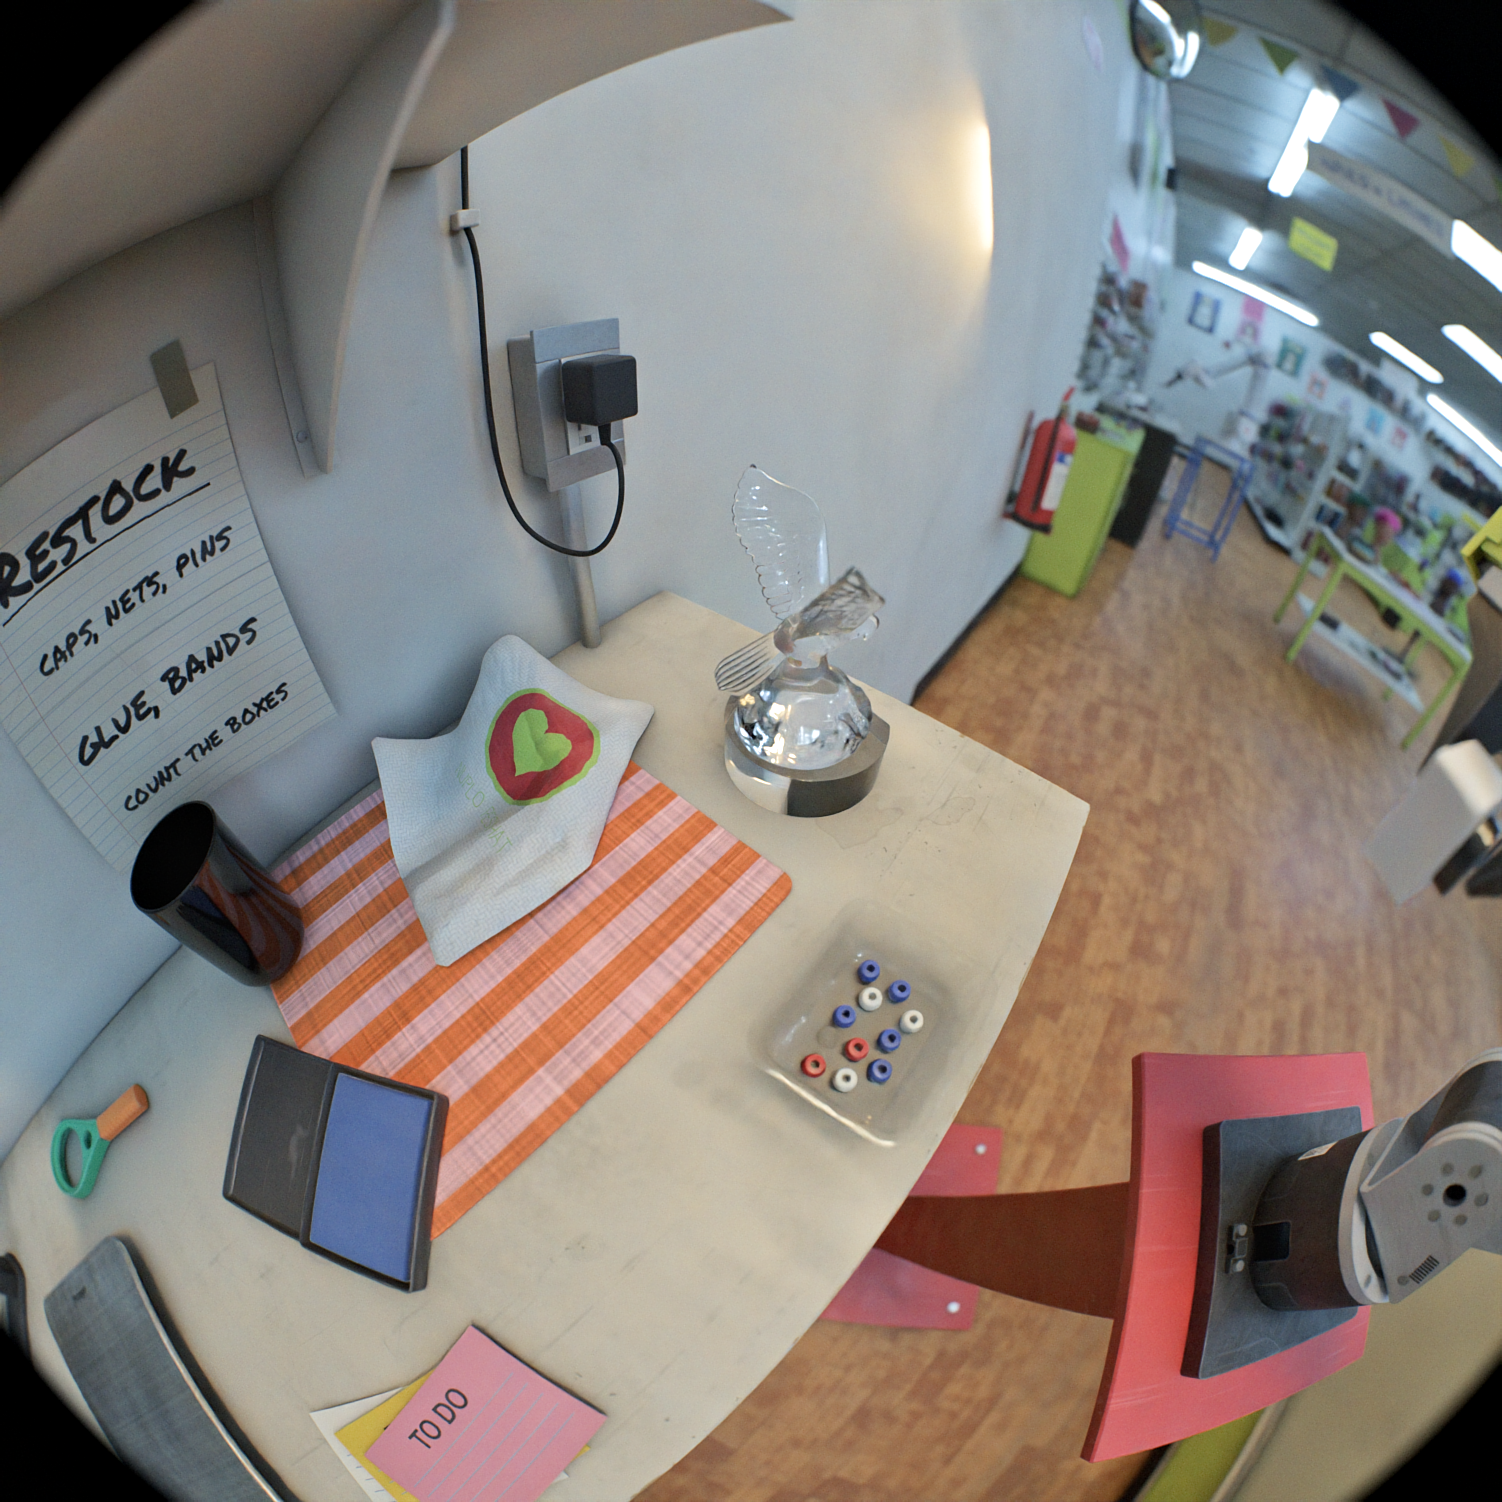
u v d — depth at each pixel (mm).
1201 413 7296
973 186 550
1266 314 5144
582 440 330
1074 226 981
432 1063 237
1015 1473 379
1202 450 2867
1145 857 1439
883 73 296
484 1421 107
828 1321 683
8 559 78
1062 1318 637
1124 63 598
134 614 163
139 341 95
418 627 347
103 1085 153
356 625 303
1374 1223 74
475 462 317
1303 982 1113
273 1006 238
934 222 543
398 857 315
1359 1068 190
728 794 379
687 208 304
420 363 243
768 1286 181
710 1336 162
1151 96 963
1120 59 566
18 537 80
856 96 306
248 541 210
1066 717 1848
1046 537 2385
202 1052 202
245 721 249
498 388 298
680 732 416
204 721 224
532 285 265
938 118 397
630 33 68
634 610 526
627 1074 251
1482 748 70
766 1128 237
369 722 345
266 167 72
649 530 496
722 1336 162
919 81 329
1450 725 82
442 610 358
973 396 985
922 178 464
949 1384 567
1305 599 2500
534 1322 156
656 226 299
